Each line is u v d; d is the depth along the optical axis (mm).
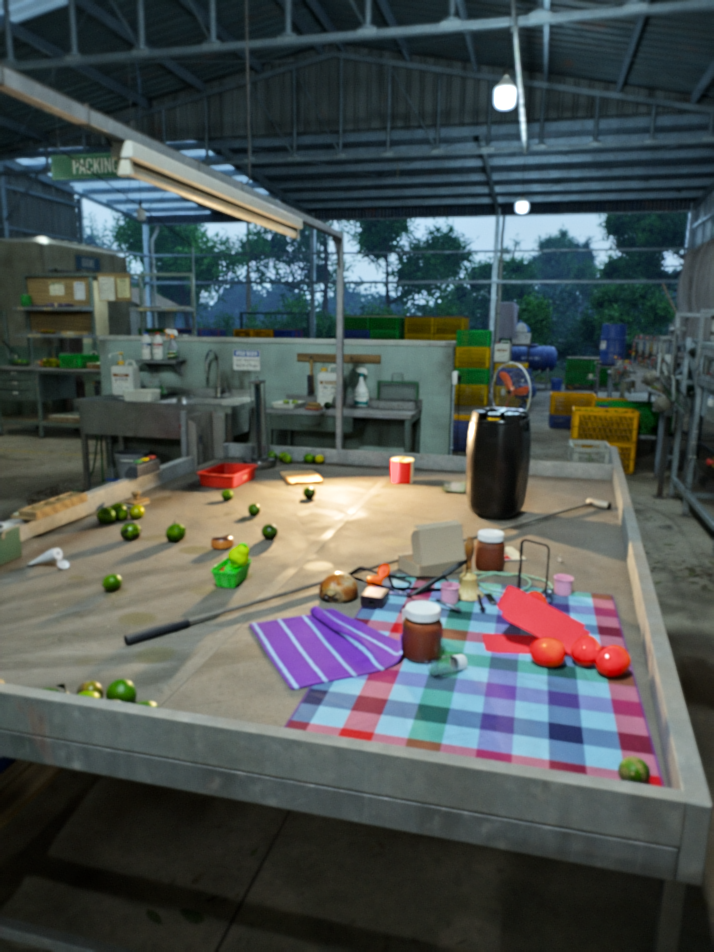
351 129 10784
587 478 3287
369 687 1358
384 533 2377
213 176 2034
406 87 10467
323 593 1776
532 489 3056
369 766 1044
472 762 1014
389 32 6185
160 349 5238
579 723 1243
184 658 1470
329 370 4928
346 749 1048
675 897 1057
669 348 6471
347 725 1228
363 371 4905
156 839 1945
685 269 13460
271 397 5215
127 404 4905
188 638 1564
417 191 13812
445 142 11159
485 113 10276
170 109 11413
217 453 3634
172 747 1126
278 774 1087
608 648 1407
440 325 14307
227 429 4779
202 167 1966
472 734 1205
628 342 19025
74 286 8903
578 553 2191
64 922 1672
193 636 1574
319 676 1391
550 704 1305
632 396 15080
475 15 8580
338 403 3540
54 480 6353
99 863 1856
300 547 2216
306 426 4721
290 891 1772
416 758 1022
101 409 4971
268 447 3653
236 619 1666
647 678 1410
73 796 2117
